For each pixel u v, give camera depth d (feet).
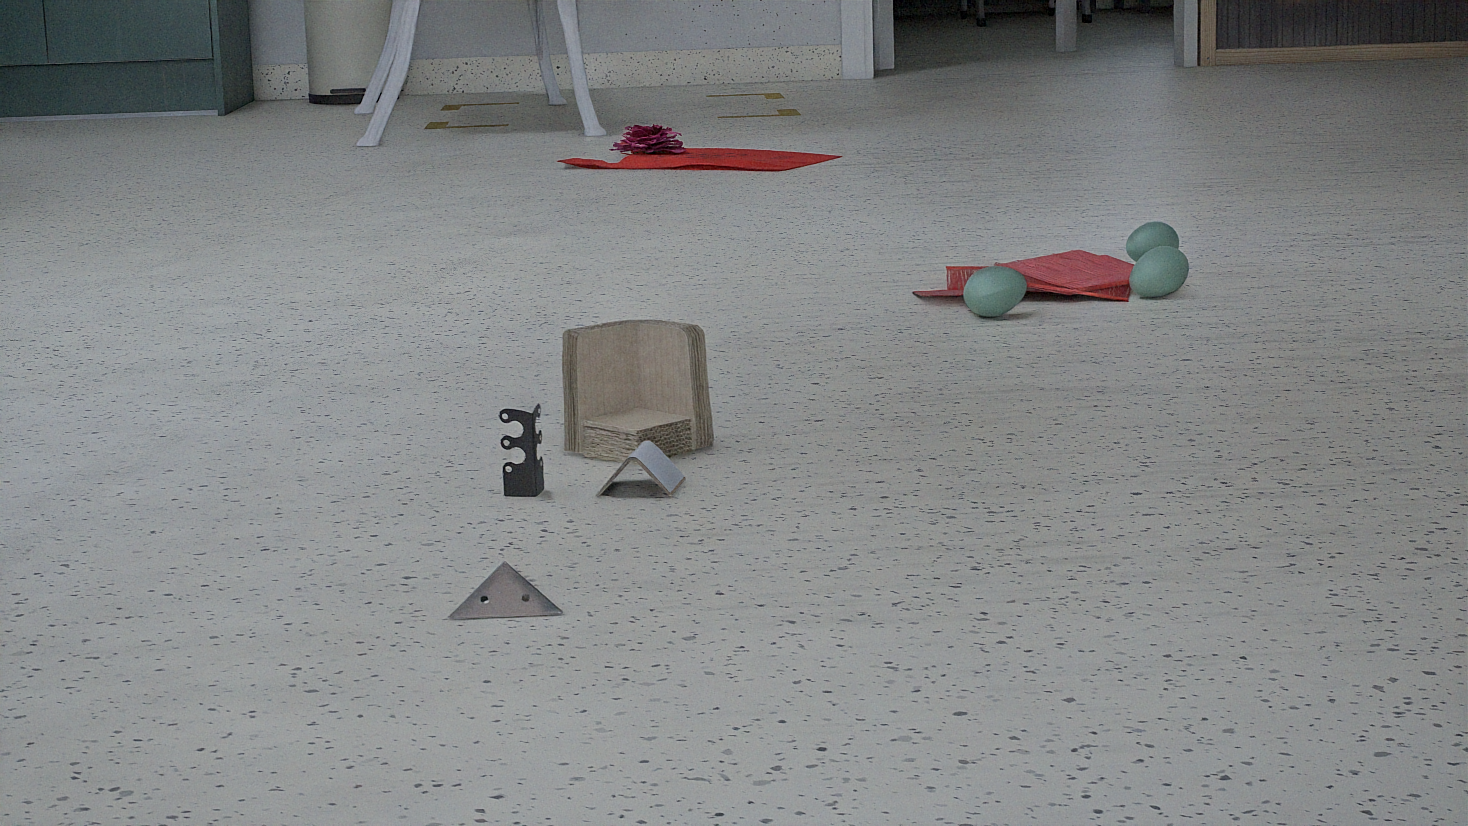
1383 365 8.511
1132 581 5.917
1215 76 22.506
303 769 4.790
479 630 5.690
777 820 4.438
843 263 11.397
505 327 9.918
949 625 5.605
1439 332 9.110
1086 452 7.320
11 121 21.855
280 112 21.905
